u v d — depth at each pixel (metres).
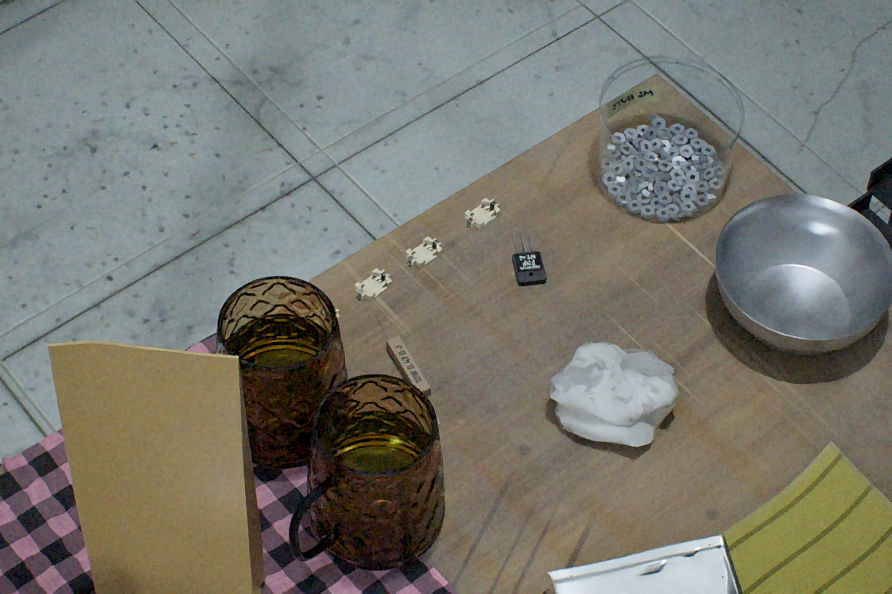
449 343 1.438
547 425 1.396
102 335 2.481
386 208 2.620
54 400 2.417
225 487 1.148
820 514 1.353
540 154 1.553
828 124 2.736
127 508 1.169
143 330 2.487
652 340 1.444
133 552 1.199
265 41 2.807
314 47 2.801
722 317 1.459
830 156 2.699
